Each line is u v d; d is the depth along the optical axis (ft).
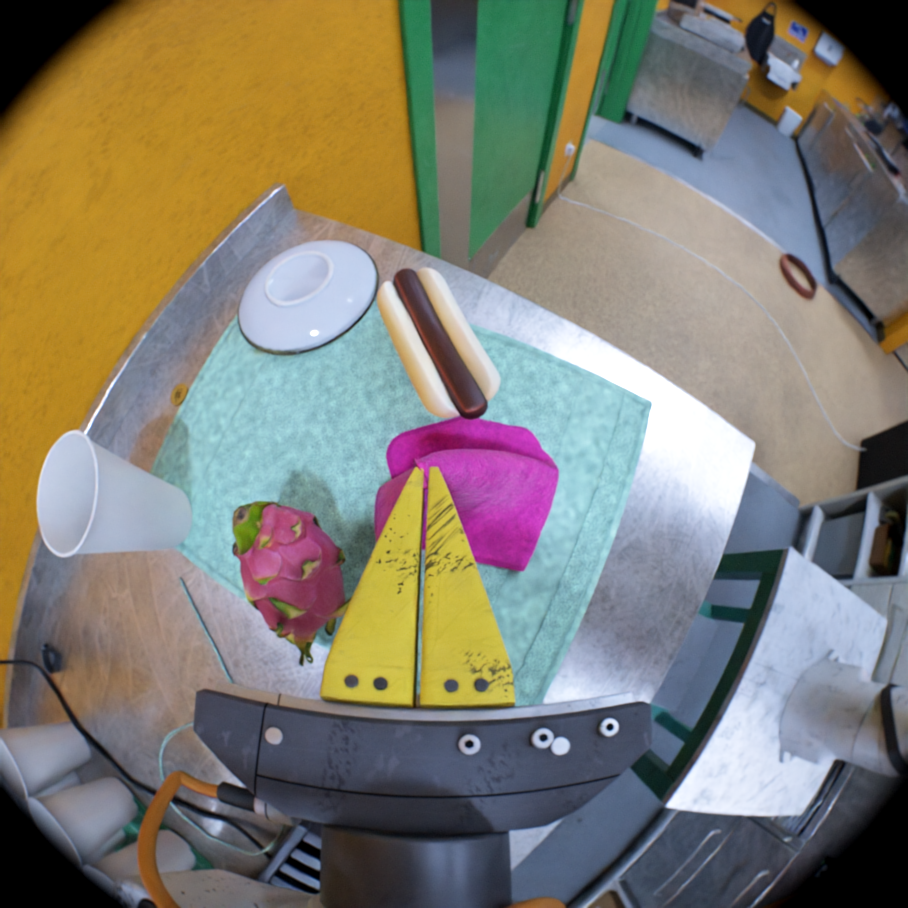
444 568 0.477
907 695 0.477
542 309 1.183
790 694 1.067
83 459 0.698
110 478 0.633
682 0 3.212
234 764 0.256
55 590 0.916
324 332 1.100
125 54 0.350
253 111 0.889
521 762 0.283
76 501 0.698
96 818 0.450
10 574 0.732
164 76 0.514
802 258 5.229
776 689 1.084
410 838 0.201
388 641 0.393
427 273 1.021
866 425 4.251
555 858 2.793
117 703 0.821
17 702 0.666
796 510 3.917
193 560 0.962
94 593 0.928
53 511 0.608
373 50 1.057
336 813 0.235
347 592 0.950
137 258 0.887
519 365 1.114
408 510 0.556
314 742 0.290
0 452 0.631
